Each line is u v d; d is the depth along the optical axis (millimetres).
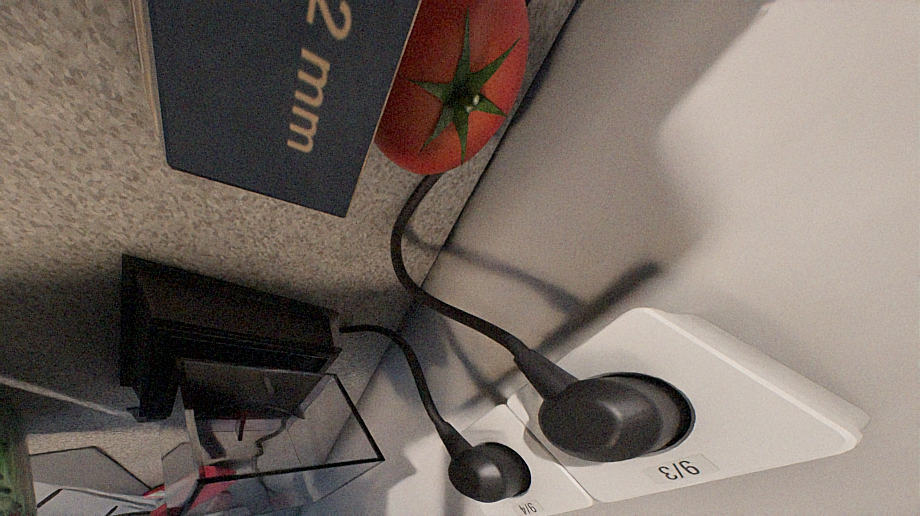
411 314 266
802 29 84
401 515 372
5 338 167
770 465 81
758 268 100
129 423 275
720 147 101
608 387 94
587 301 145
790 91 88
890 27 75
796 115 88
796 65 86
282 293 198
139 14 63
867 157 81
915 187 76
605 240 134
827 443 73
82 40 91
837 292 89
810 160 88
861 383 89
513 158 160
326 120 61
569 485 132
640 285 127
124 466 348
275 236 163
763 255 98
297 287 197
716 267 108
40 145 108
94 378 214
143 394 185
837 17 80
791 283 95
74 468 313
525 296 171
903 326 81
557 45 133
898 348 83
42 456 276
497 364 198
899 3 73
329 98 59
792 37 86
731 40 95
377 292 223
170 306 151
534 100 146
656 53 109
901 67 75
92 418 253
